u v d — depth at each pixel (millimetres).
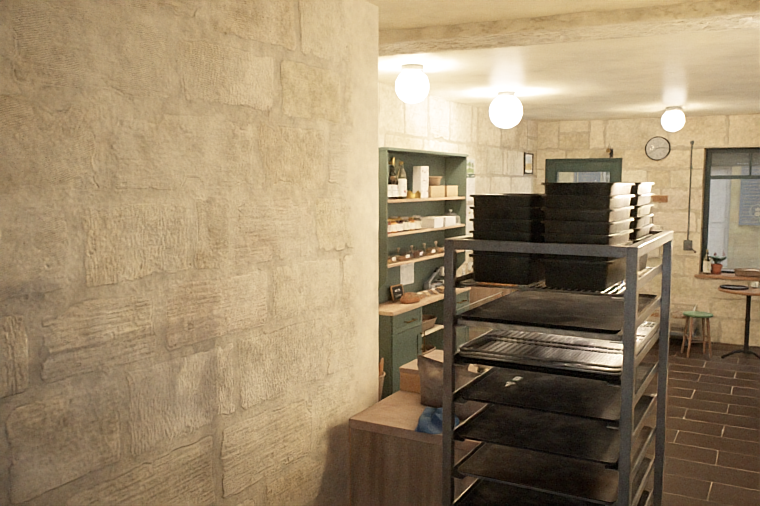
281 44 2555
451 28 3505
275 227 2568
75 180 1828
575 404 1793
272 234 2558
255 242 2480
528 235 1733
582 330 1664
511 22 3385
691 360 7542
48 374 1789
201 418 2284
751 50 4186
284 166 2603
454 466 1855
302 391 2773
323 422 2915
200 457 2291
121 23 1931
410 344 5623
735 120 8117
